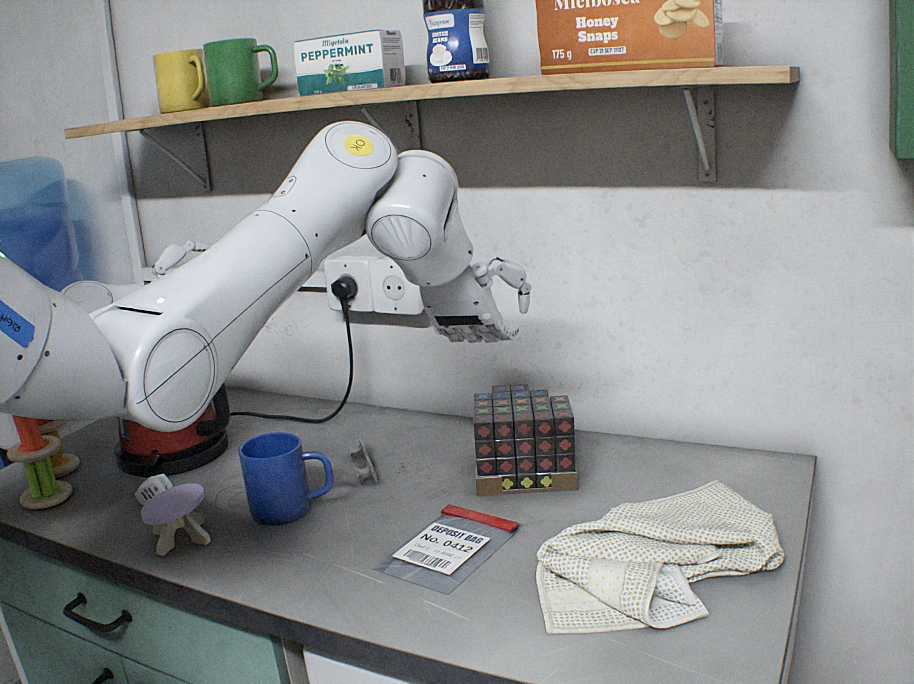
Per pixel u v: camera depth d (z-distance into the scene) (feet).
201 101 4.081
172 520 3.155
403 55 3.579
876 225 3.122
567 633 2.554
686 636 2.469
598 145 3.574
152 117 3.849
